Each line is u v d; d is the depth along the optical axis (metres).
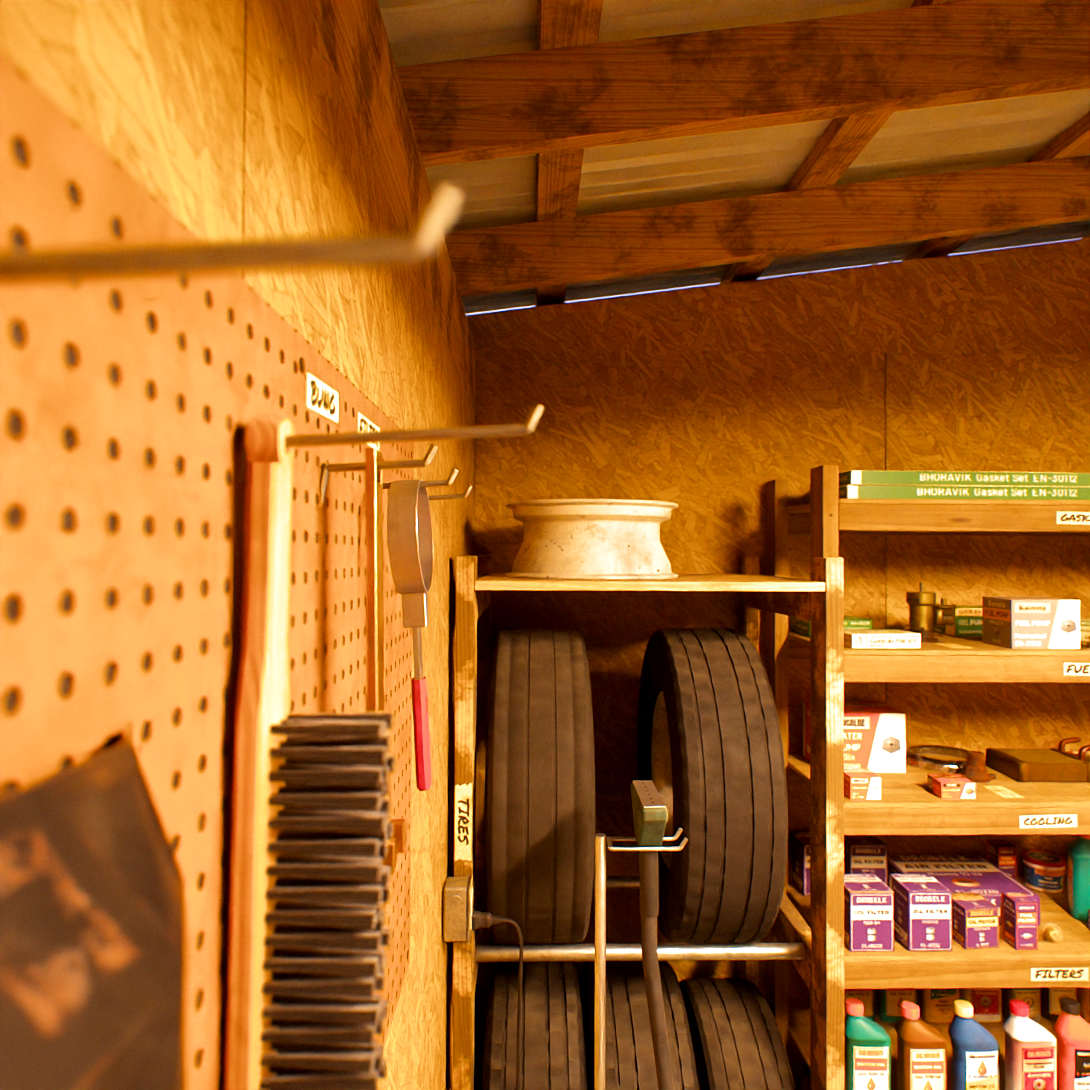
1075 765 2.037
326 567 0.547
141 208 0.287
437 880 1.451
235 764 0.365
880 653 1.868
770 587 1.624
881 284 2.355
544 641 1.829
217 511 0.358
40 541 0.229
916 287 2.357
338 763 0.393
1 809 0.189
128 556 0.279
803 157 1.767
